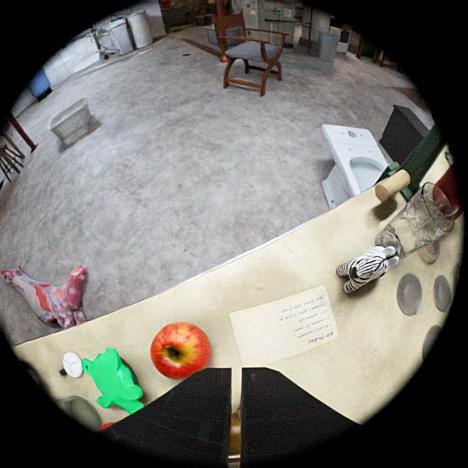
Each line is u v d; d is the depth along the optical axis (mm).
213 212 1324
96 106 2204
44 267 1246
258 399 52
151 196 1417
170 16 4274
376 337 208
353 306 233
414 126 1007
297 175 1403
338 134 1031
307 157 1472
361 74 2320
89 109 2205
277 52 1643
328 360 207
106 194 1471
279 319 239
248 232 1250
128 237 1297
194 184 1429
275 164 1456
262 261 273
